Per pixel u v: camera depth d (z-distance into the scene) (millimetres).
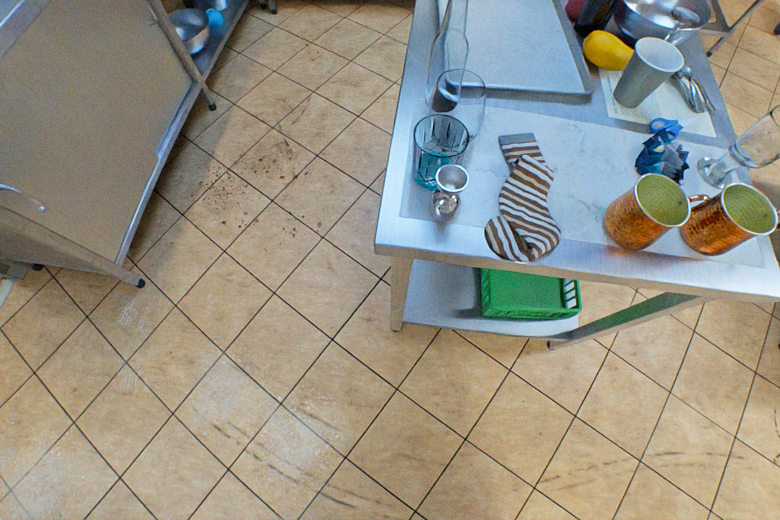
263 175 1623
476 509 1146
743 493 1147
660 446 1209
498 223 546
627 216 492
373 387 1297
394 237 546
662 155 589
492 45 707
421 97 650
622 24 690
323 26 2020
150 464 1180
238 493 1156
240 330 1367
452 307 1207
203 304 1402
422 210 562
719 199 475
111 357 1317
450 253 538
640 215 469
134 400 1260
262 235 1513
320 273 1453
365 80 1843
